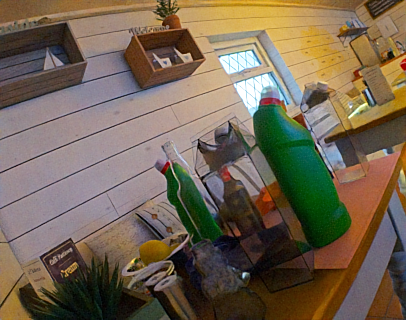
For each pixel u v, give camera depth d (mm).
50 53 1347
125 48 1638
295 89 2628
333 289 305
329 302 293
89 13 1538
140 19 1770
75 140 1322
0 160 1098
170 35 1668
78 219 1225
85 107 1396
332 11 4002
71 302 256
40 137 1228
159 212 1256
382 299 1056
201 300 453
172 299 293
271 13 2780
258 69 2586
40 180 1177
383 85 1287
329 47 3380
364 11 4667
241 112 2028
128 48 1542
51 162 1227
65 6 1398
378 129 1143
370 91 1466
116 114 1485
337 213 400
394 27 4303
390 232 528
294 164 396
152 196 1465
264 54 2665
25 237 1073
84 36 1503
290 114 2369
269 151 405
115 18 1660
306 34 3097
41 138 1230
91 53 1500
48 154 1229
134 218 1280
